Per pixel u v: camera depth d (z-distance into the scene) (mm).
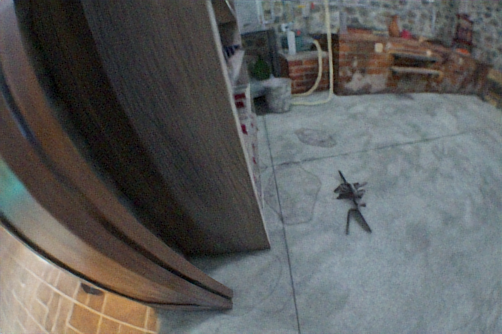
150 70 206
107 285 257
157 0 146
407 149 863
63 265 188
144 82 215
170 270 253
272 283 503
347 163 872
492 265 245
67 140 103
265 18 1762
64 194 95
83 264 169
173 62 204
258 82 1926
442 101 1319
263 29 1530
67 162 102
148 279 174
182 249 606
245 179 358
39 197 69
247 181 362
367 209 645
